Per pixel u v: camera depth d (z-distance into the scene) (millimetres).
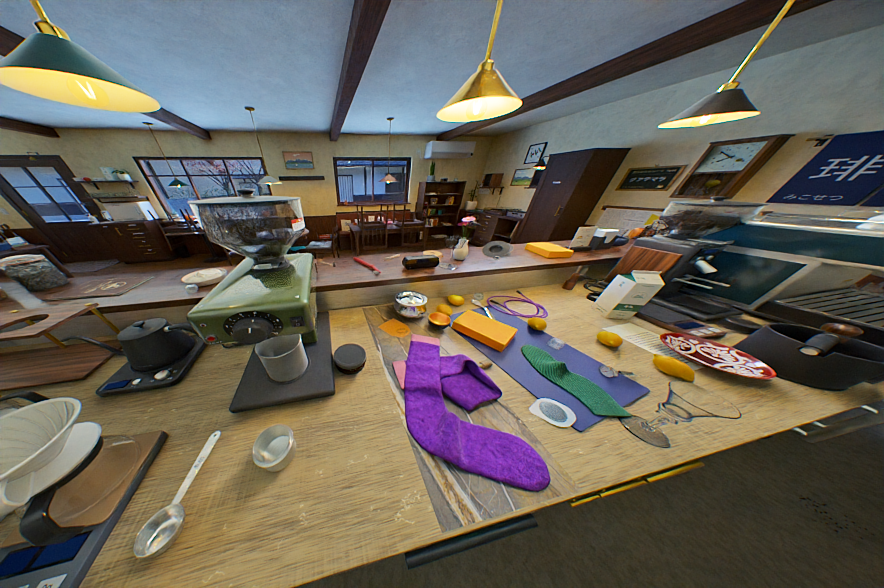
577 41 1221
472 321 658
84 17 980
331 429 405
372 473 342
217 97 1863
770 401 439
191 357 559
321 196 3701
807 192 1342
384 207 4027
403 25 1071
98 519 285
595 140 2349
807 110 1332
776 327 529
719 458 892
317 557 265
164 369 523
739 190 1584
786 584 613
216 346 626
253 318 327
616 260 938
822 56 1273
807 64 1314
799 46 1312
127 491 315
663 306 759
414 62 1395
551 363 519
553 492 316
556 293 884
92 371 539
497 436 382
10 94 1724
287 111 2240
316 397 452
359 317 750
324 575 253
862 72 1188
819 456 892
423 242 3131
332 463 355
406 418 418
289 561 263
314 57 1319
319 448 376
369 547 272
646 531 710
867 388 462
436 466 348
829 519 727
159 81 1569
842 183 1249
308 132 3111
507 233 3420
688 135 1765
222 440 391
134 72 1443
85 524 281
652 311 711
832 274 652
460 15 1015
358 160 3527
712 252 701
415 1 933
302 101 1988
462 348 598
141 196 3112
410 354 570
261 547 274
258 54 1278
